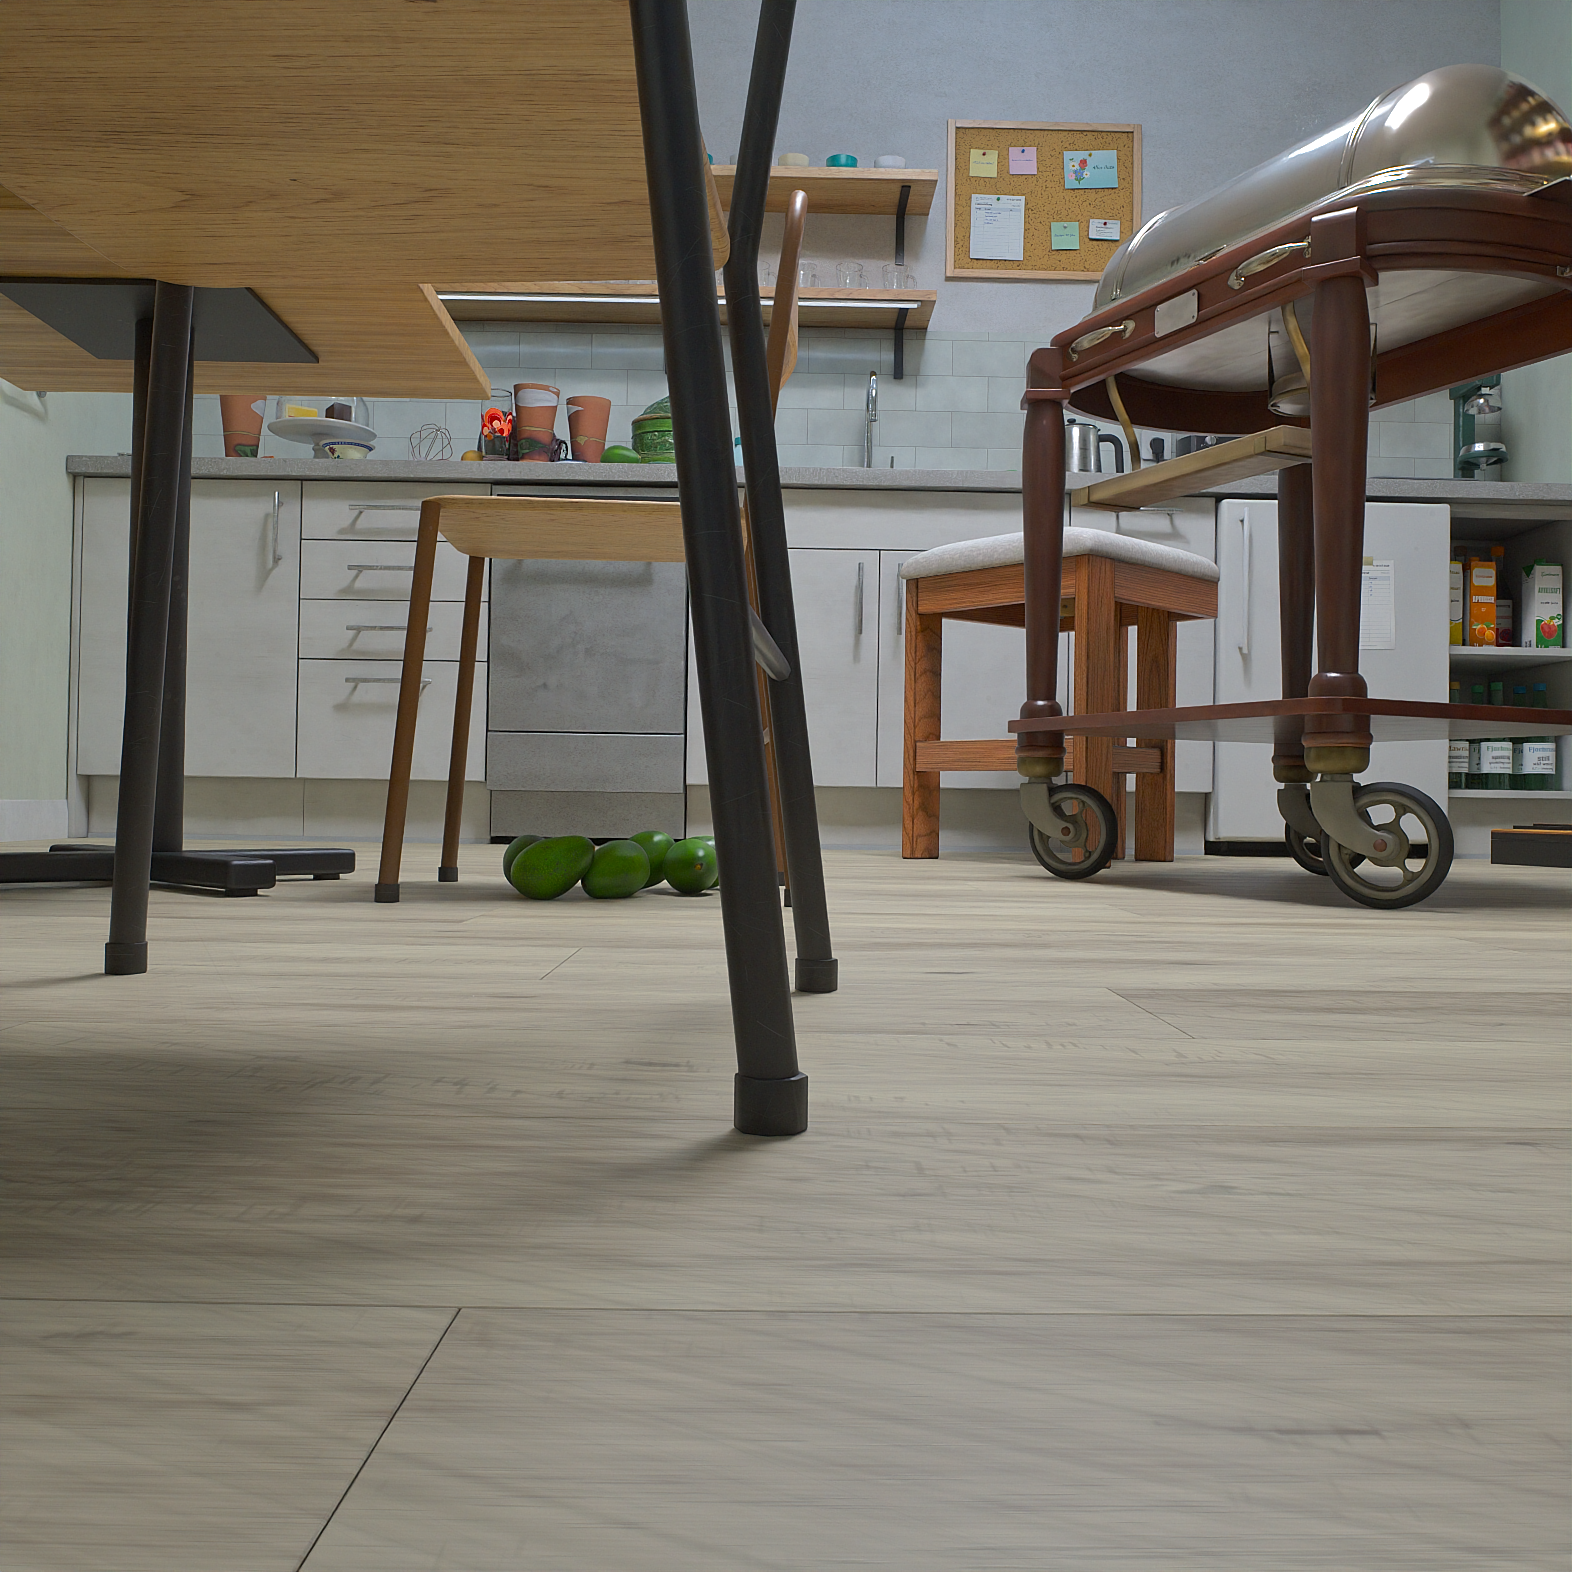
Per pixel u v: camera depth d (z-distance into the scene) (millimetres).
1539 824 3193
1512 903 1870
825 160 4055
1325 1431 278
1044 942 1256
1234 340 2232
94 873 1740
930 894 1880
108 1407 280
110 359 1973
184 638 1824
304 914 1418
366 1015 783
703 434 533
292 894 1689
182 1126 517
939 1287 359
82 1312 331
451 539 1829
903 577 3009
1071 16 4070
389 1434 271
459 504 1630
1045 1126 541
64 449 3392
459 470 3409
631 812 3495
